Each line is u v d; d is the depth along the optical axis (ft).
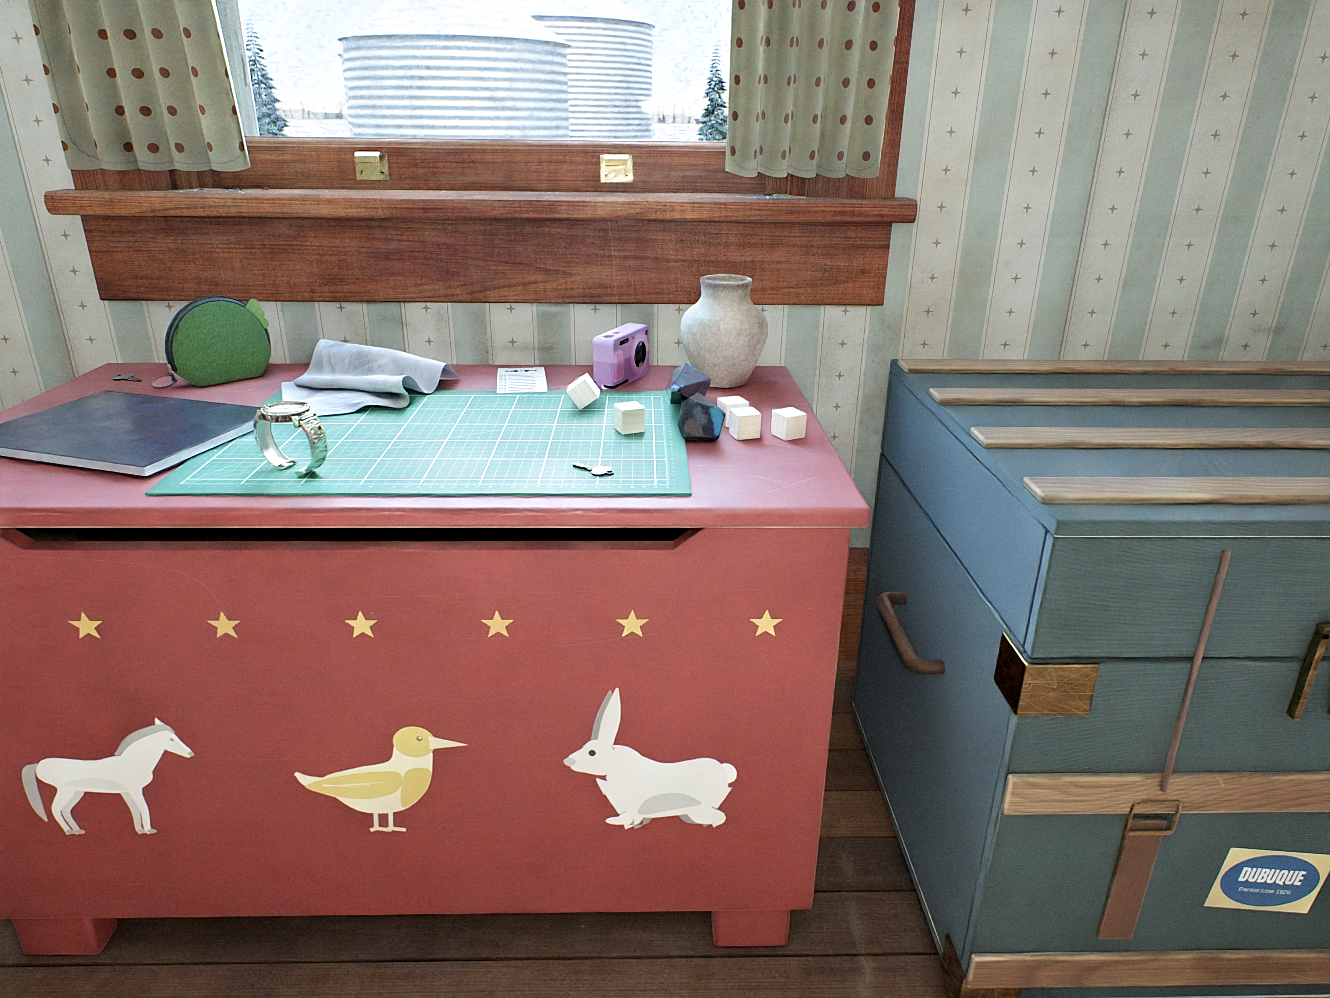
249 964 3.021
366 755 2.716
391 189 3.859
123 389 3.314
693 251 3.818
